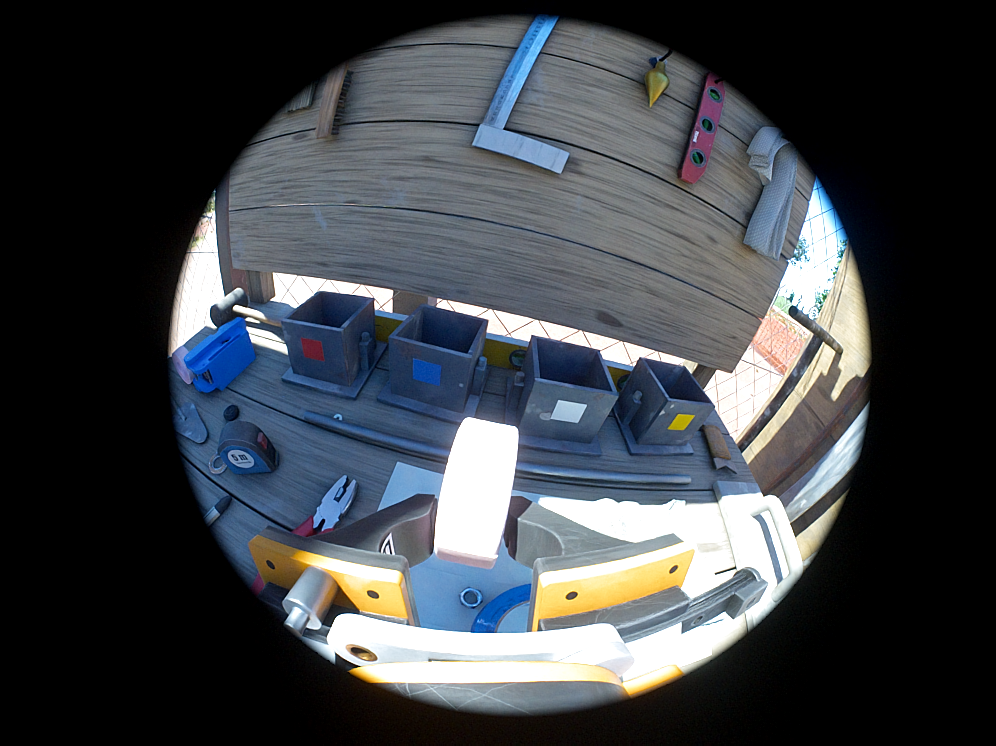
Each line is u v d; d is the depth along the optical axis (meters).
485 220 0.419
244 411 0.286
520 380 0.410
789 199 0.280
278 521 0.202
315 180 0.346
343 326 0.339
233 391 0.307
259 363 0.367
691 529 0.318
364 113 0.286
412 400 0.402
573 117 0.304
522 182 0.370
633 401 0.444
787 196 0.275
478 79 0.269
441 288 0.474
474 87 0.277
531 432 0.398
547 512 0.105
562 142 0.337
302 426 0.312
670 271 0.435
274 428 0.290
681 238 0.400
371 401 0.388
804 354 0.434
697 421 0.416
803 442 0.495
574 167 0.352
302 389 0.361
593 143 0.326
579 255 0.433
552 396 0.358
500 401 0.460
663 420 0.403
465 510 0.091
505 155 0.346
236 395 0.298
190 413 0.225
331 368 0.364
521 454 0.382
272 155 0.296
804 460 0.425
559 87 0.275
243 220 0.363
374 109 0.285
